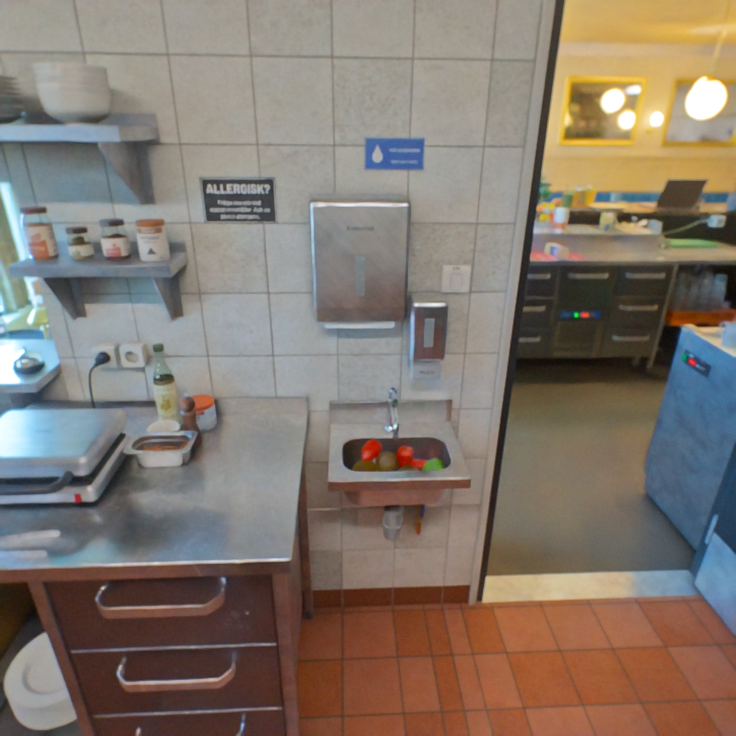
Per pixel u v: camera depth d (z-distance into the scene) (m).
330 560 1.967
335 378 1.648
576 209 4.176
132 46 1.251
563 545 2.397
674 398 2.485
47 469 1.203
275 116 1.329
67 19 1.222
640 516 2.583
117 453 1.374
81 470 1.210
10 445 1.246
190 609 1.122
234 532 1.181
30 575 1.092
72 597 1.155
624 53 6.801
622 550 2.372
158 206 1.406
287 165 1.379
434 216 1.453
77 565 1.089
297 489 1.325
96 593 1.154
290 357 1.610
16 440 1.266
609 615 2.049
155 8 1.222
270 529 1.191
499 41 1.284
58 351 1.565
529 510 2.617
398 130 1.356
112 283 1.487
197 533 1.178
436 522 1.914
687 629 1.995
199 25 1.240
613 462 3.005
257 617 1.209
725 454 2.156
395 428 1.528
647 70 6.920
